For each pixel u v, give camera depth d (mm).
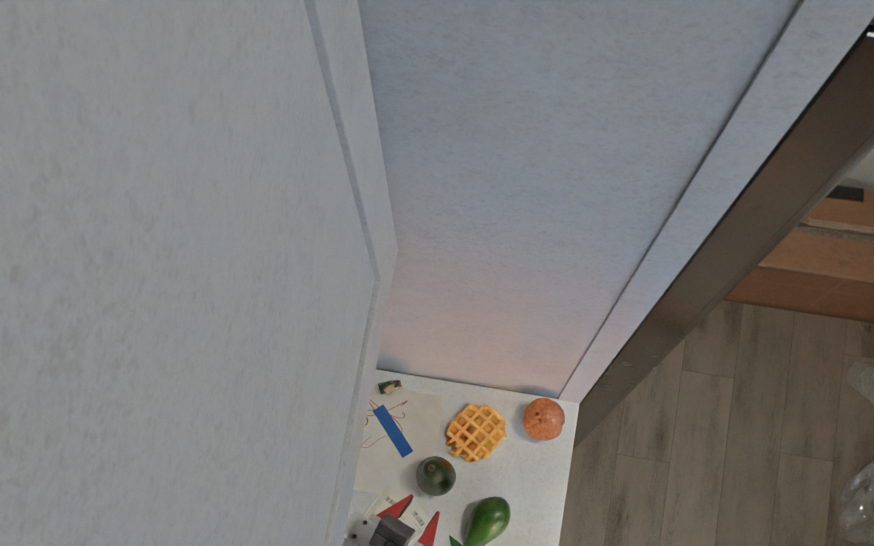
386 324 1025
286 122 354
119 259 221
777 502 2158
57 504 210
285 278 396
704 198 577
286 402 441
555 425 1200
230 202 301
